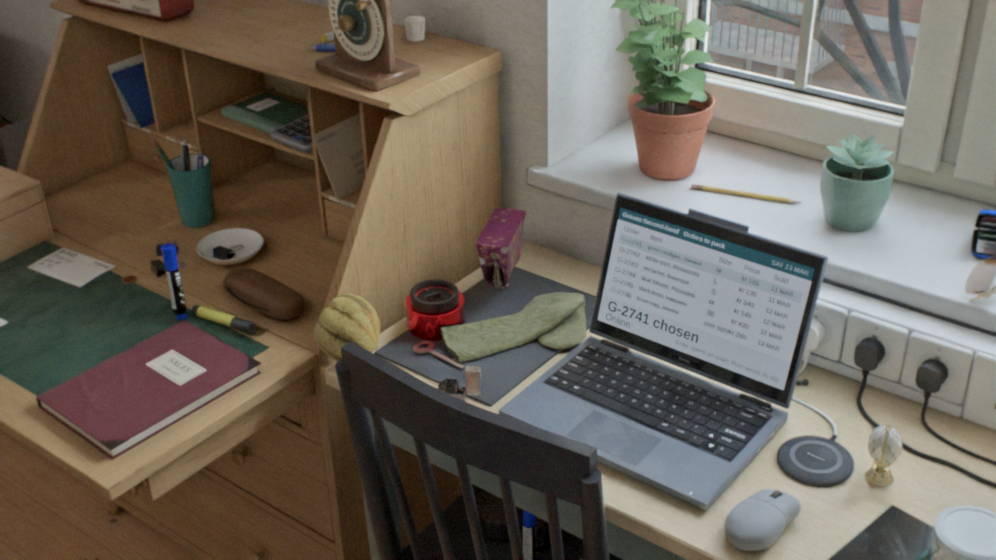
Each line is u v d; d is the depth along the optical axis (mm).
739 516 1339
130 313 1812
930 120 1733
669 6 1686
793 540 1351
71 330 1775
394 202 1742
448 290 1737
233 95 2154
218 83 2117
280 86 2184
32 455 2688
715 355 1572
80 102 2170
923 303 1559
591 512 1314
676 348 1605
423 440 1427
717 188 1809
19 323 1796
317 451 1828
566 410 1543
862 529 1353
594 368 1620
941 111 1717
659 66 1778
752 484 1435
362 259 1722
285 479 1928
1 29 2793
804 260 1481
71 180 2205
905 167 1813
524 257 1924
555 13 1787
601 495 1306
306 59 1813
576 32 1850
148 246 1995
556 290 1825
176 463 1572
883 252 1643
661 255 1600
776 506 1346
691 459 1452
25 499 2559
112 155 2262
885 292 1588
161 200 2142
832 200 1673
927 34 1682
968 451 1472
